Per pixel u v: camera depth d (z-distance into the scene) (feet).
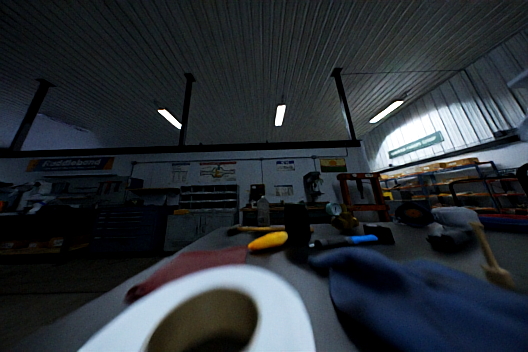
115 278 4.645
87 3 7.417
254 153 9.604
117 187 9.028
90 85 12.430
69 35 8.771
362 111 17.192
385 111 16.650
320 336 0.394
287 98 14.633
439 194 12.931
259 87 13.209
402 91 14.146
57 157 9.746
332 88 13.588
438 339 0.306
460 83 12.027
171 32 8.780
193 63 10.762
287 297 0.375
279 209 6.244
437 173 13.899
